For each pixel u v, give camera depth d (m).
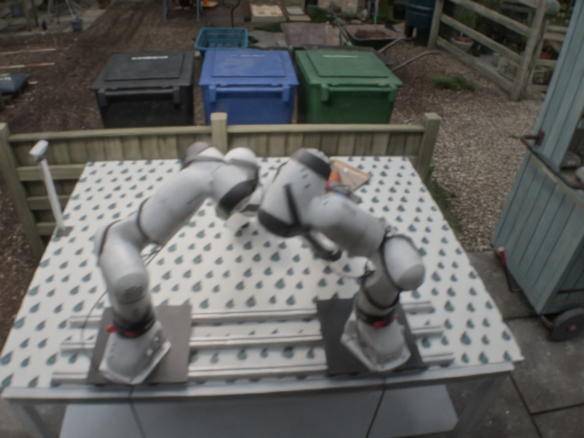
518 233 2.489
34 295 1.492
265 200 1.011
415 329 1.418
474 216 3.335
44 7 8.690
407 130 2.375
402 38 5.043
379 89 2.587
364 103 2.707
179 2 8.526
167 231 1.076
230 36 5.512
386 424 1.772
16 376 1.237
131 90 2.466
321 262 1.690
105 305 1.477
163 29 7.244
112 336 1.224
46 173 1.581
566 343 2.389
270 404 1.830
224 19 7.881
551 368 2.254
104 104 2.438
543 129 2.215
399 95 5.213
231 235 1.795
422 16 6.763
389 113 2.777
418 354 1.328
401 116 4.733
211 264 1.658
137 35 6.978
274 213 0.987
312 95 2.652
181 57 2.829
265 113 2.676
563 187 2.090
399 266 1.088
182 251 1.708
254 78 2.588
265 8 8.276
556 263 2.164
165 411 1.780
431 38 6.795
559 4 6.793
